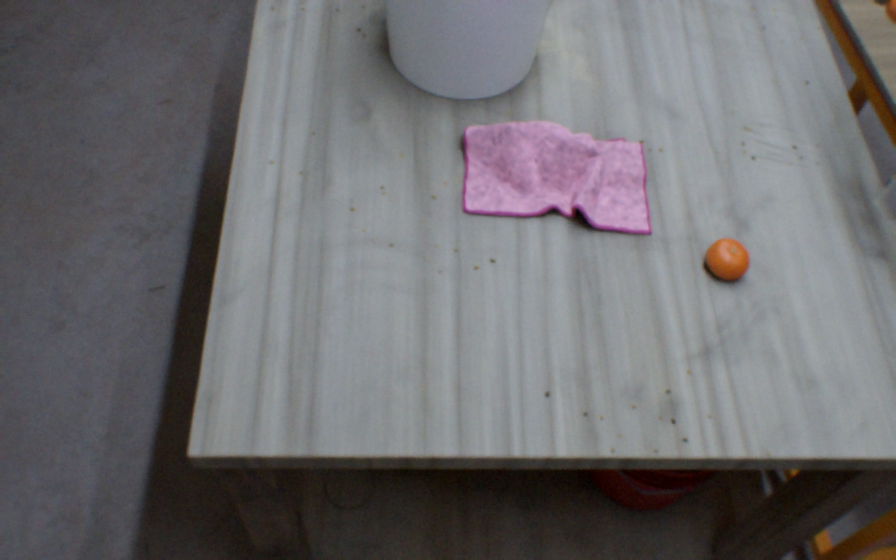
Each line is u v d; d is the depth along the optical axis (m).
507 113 1.190
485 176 1.118
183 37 2.418
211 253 2.028
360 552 1.477
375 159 1.130
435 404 0.944
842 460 0.944
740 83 1.252
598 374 0.977
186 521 1.684
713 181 1.146
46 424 1.773
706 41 1.298
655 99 1.223
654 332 1.012
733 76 1.260
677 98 1.227
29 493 1.694
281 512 1.123
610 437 0.936
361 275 1.029
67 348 1.870
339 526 1.499
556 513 1.536
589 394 0.962
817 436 0.952
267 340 0.974
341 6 1.289
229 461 0.908
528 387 0.962
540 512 1.535
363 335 0.985
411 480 1.552
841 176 1.166
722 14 1.334
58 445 1.751
